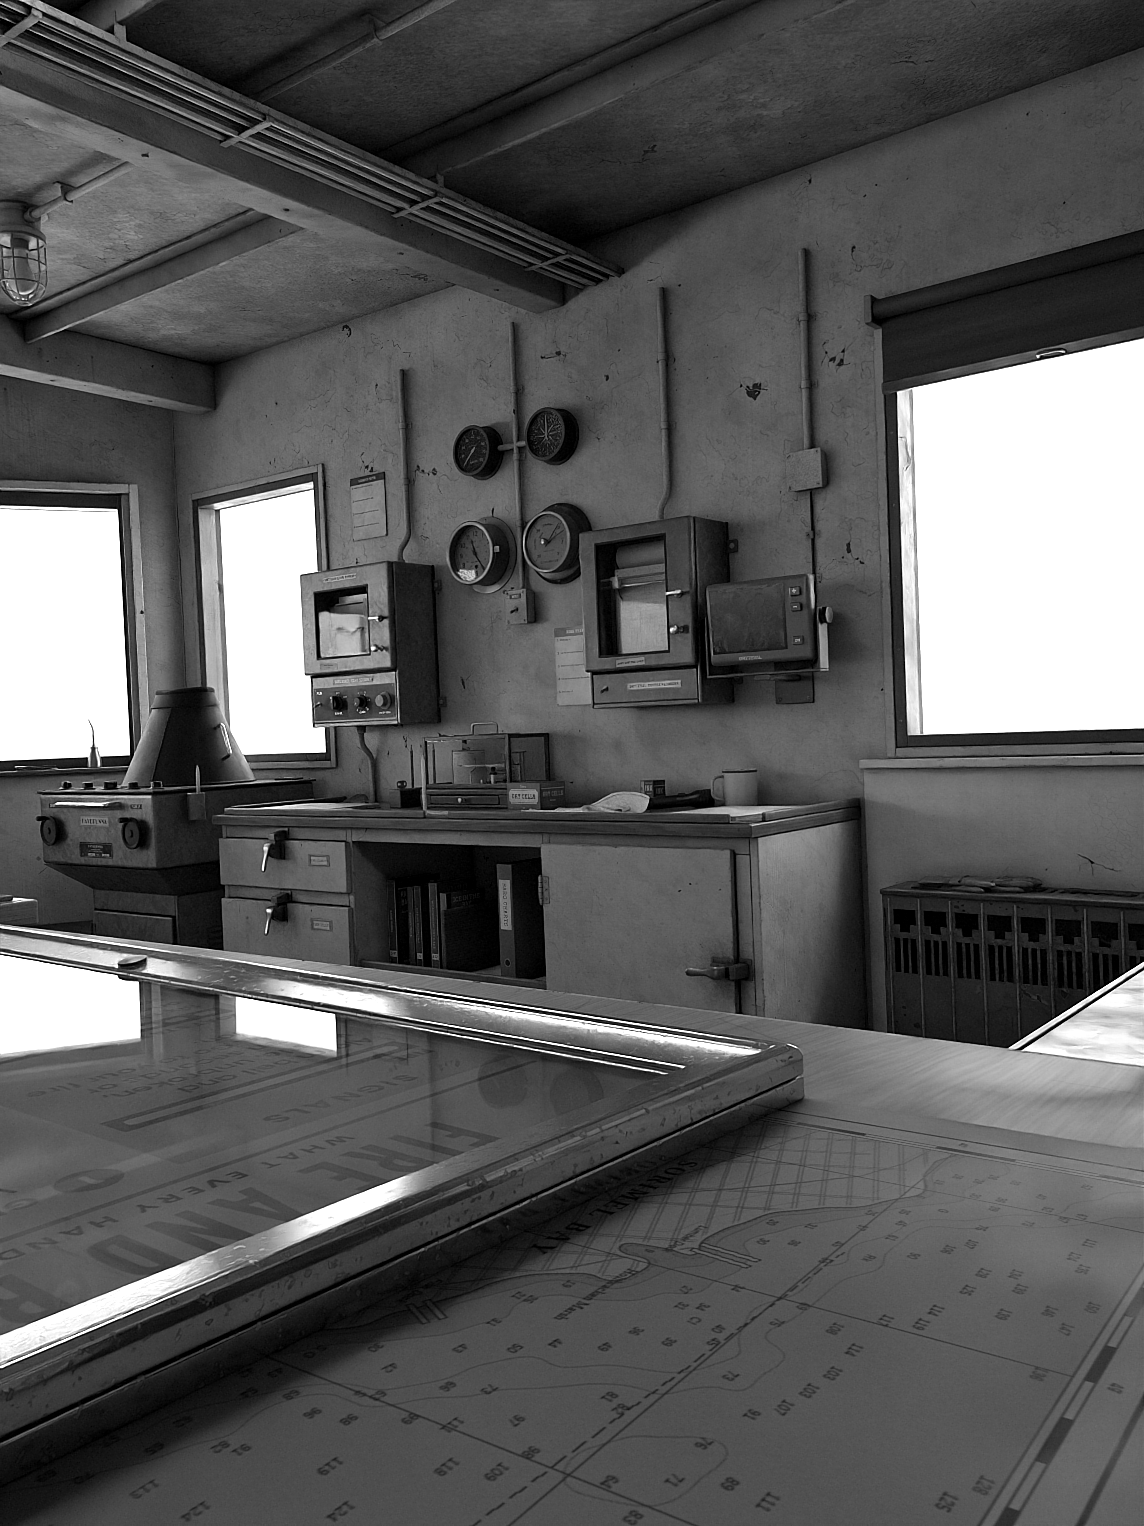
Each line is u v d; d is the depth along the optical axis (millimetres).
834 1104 339
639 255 3218
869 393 2854
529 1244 254
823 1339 211
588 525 3338
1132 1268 234
